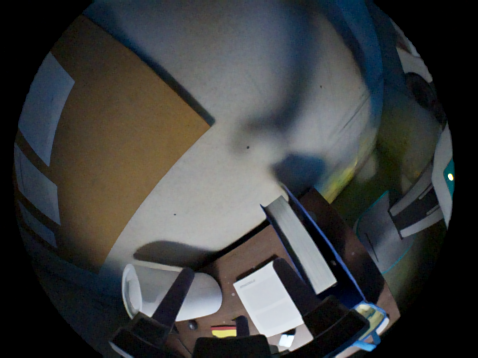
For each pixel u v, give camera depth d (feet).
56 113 0.273
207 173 1.180
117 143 0.645
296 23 0.569
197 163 1.085
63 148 0.421
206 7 0.396
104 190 0.756
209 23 0.489
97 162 0.630
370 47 0.732
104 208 0.831
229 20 0.503
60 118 0.315
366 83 1.192
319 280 0.538
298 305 0.204
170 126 0.742
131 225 1.186
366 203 2.713
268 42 0.667
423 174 0.523
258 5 0.439
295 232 0.774
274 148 1.295
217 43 0.599
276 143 1.266
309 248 0.675
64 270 1.058
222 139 1.043
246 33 0.593
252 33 0.600
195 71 0.677
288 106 1.062
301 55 0.781
